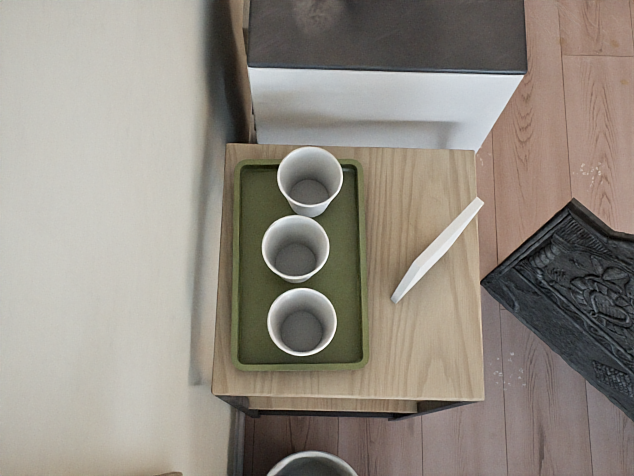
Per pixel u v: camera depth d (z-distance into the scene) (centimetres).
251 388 96.0
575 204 128.7
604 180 200.6
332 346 97.3
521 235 196.1
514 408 184.2
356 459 180.2
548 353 188.0
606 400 185.2
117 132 57.2
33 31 39.4
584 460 181.2
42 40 40.8
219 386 96.0
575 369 186.2
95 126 51.3
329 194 101.6
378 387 96.4
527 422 183.4
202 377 111.0
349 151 105.0
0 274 35.9
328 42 93.9
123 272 60.3
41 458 42.4
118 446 60.4
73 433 48.2
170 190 80.3
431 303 99.4
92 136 50.6
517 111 205.5
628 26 213.2
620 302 141.8
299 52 93.4
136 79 63.1
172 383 85.0
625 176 201.1
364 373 96.8
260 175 103.5
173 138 81.3
